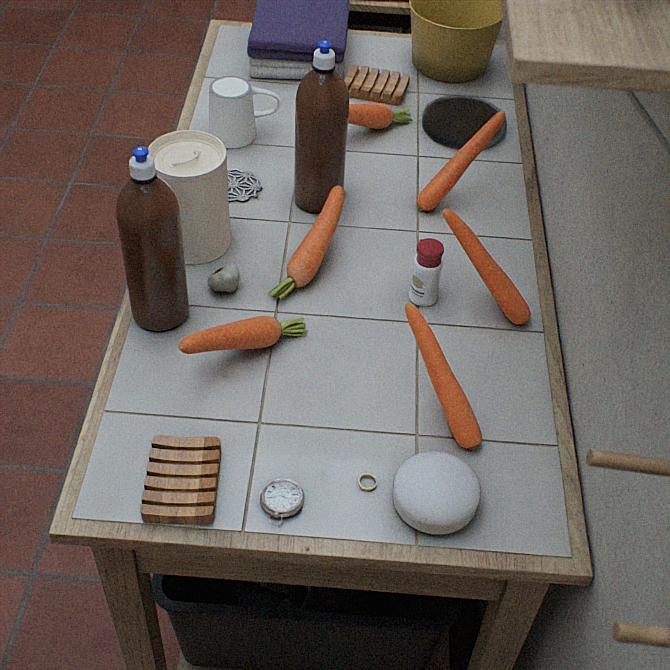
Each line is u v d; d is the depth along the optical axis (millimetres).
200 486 1091
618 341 1040
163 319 1259
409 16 2222
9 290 2403
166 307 1245
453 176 1455
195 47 3273
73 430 2103
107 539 1061
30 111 2961
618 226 1075
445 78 1743
